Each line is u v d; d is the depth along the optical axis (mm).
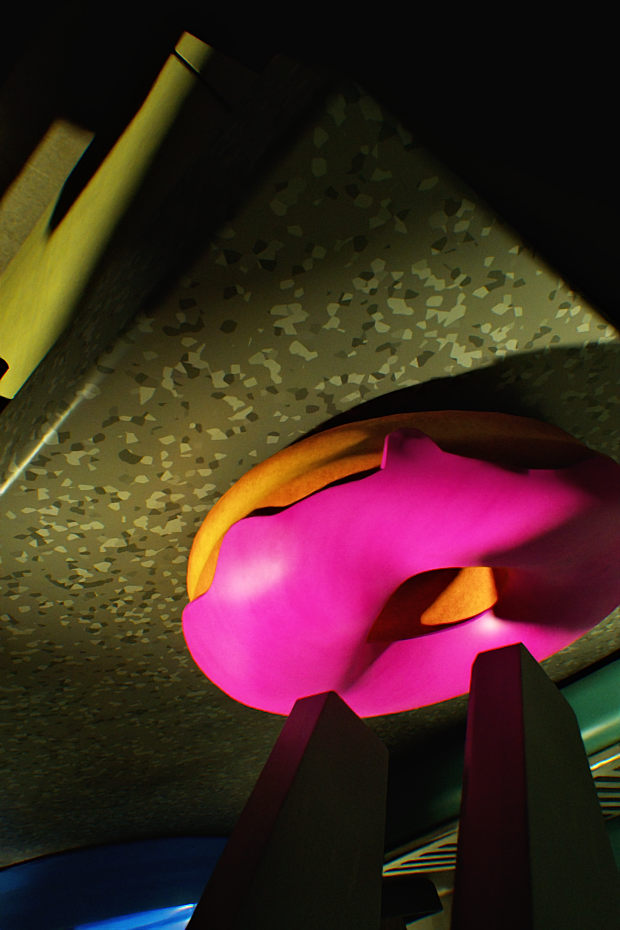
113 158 509
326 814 93
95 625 160
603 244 263
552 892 62
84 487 124
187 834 309
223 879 78
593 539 112
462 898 60
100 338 110
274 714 226
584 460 111
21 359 406
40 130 811
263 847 80
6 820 242
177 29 577
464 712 269
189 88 392
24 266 644
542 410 138
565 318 120
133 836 292
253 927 73
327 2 735
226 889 76
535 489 104
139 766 233
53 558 137
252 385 115
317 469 108
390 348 116
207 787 266
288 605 108
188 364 108
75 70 773
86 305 131
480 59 409
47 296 443
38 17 600
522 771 72
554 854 67
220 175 99
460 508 102
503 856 63
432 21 491
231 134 105
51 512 127
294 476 109
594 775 244
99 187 494
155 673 184
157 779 246
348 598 109
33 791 228
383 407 126
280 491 108
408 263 103
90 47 760
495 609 141
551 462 109
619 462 159
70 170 853
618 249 256
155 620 164
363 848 96
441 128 411
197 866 293
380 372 119
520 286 112
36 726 192
